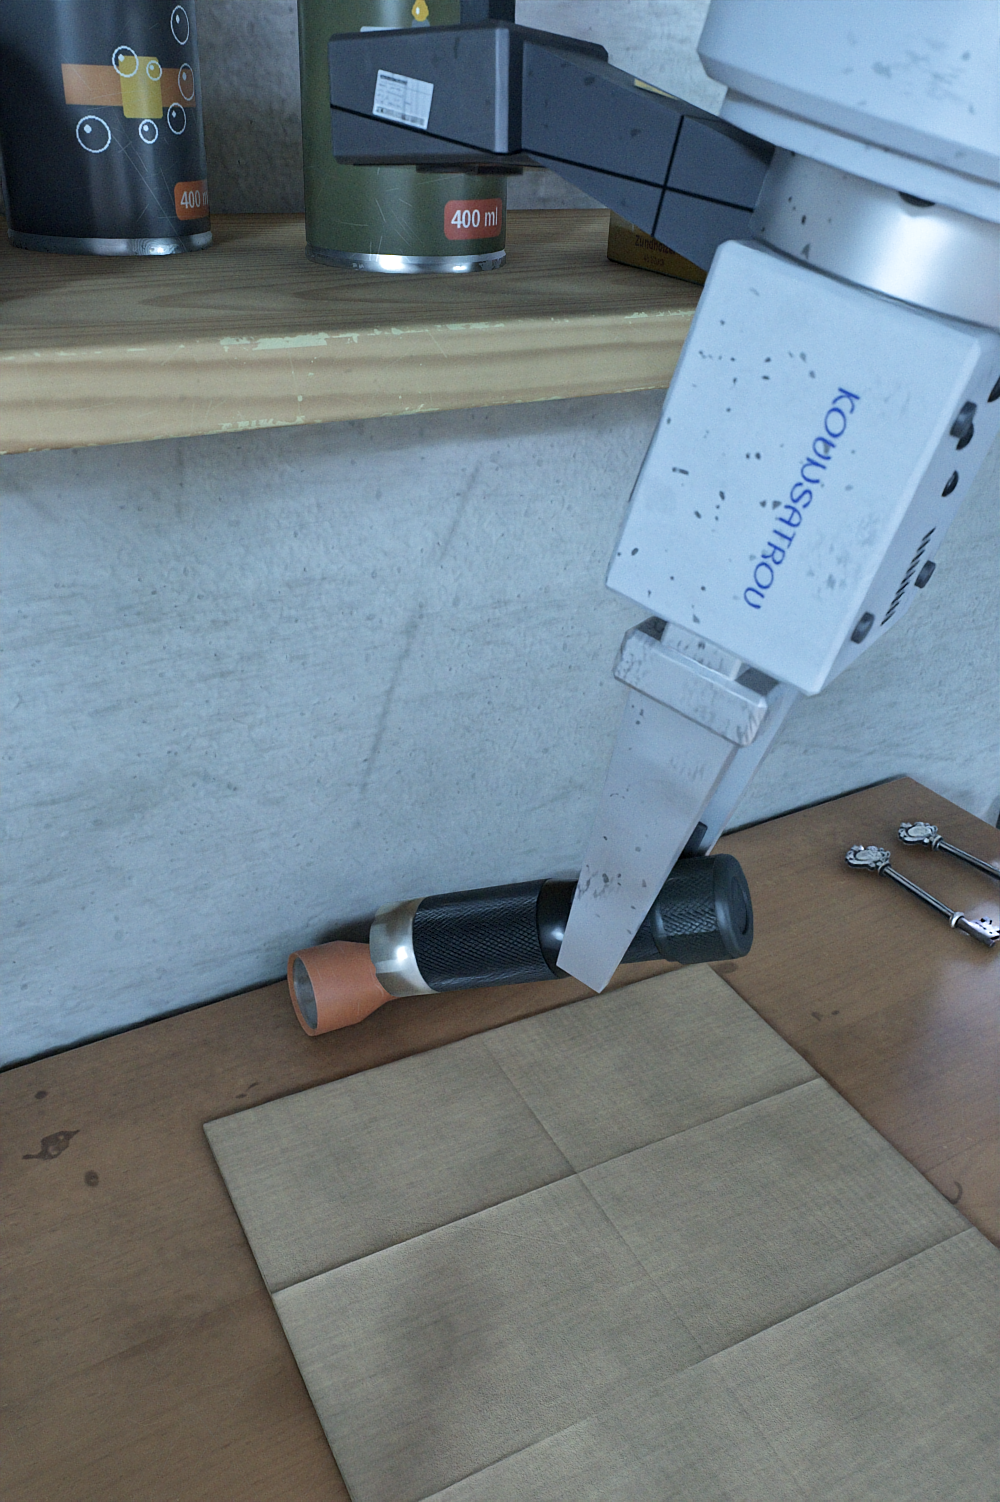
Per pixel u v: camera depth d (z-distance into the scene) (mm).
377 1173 569
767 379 205
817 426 204
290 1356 491
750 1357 494
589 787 776
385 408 304
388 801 695
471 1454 454
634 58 577
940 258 189
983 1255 542
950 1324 511
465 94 227
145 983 662
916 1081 643
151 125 374
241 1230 543
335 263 381
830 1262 536
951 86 164
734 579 221
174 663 589
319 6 351
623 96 220
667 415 217
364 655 644
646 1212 555
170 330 281
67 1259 527
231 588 588
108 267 362
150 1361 487
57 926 618
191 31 379
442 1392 475
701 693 234
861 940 748
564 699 732
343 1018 640
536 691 718
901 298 193
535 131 230
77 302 308
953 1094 635
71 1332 497
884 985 711
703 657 231
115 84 363
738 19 184
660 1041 655
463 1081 623
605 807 263
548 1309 509
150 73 368
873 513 204
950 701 943
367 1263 526
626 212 227
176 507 556
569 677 726
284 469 575
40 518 527
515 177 572
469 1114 603
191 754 616
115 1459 452
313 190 379
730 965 721
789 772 877
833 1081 640
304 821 671
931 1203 566
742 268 201
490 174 256
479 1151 583
